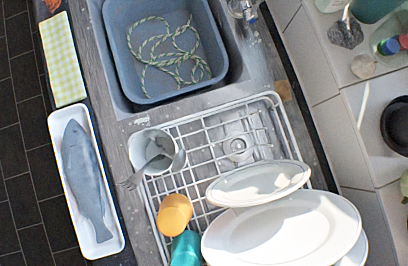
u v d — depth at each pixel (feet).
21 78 4.907
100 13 2.183
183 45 2.441
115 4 2.134
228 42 2.047
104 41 2.057
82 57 1.860
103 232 1.631
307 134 1.807
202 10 2.141
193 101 1.826
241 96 1.837
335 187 1.767
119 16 2.271
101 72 1.846
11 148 4.715
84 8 1.915
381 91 1.357
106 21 2.033
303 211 1.417
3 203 4.569
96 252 1.648
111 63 2.070
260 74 1.861
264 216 1.518
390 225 1.258
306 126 1.823
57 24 1.868
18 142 4.733
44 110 4.826
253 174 1.668
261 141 1.829
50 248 4.478
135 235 1.697
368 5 1.271
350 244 0.929
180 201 1.529
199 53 2.433
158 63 2.351
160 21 2.473
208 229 1.492
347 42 1.321
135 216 1.714
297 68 1.849
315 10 1.416
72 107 1.726
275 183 1.399
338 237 1.024
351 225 1.063
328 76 1.498
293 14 1.649
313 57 1.592
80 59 1.867
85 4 1.920
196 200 1.703
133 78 2.230
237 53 1.922
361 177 1.463
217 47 2.063
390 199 1.277
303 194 1.556
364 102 1.346
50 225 4.536
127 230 1.701
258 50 1.886
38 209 4.571
